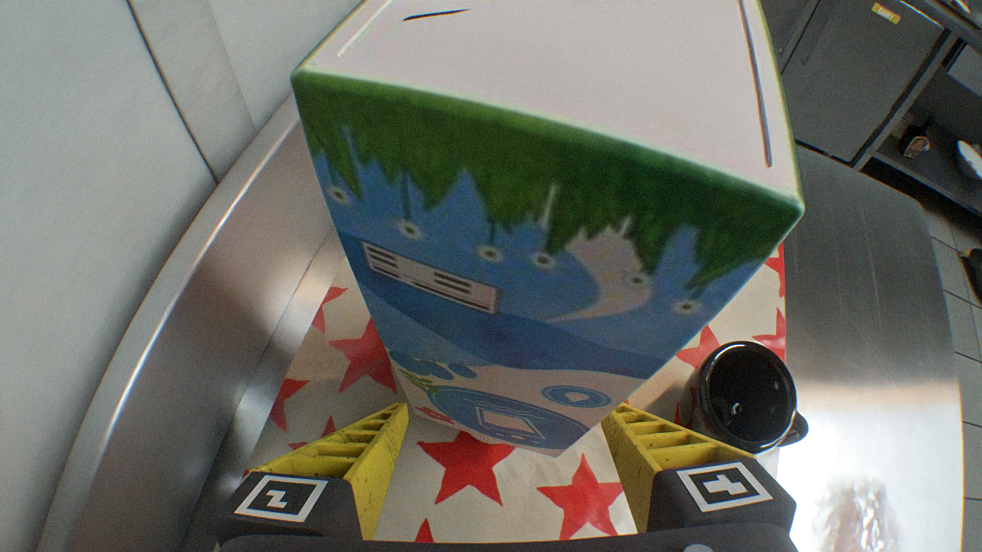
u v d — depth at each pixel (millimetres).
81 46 115
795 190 52
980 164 1515
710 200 54
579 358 101
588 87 59
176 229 204
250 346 260
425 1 68
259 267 251
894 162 1480
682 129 56
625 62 63
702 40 68
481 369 124
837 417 278
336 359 279
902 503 243
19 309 117
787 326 312
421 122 57
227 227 212
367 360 280
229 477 237
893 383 292
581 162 56
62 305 140
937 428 272
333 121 62
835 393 287
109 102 139
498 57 61
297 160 258
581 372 108
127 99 148
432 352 126
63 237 135
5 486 109
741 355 245
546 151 56
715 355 237
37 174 114
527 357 107
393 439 156
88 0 108
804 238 356
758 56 67
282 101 261
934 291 342
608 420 162
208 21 173
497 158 59
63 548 121
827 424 275
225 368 238
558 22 67
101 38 122
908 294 337
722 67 65
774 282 330
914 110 1735
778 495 89
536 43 63
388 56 60
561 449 195
